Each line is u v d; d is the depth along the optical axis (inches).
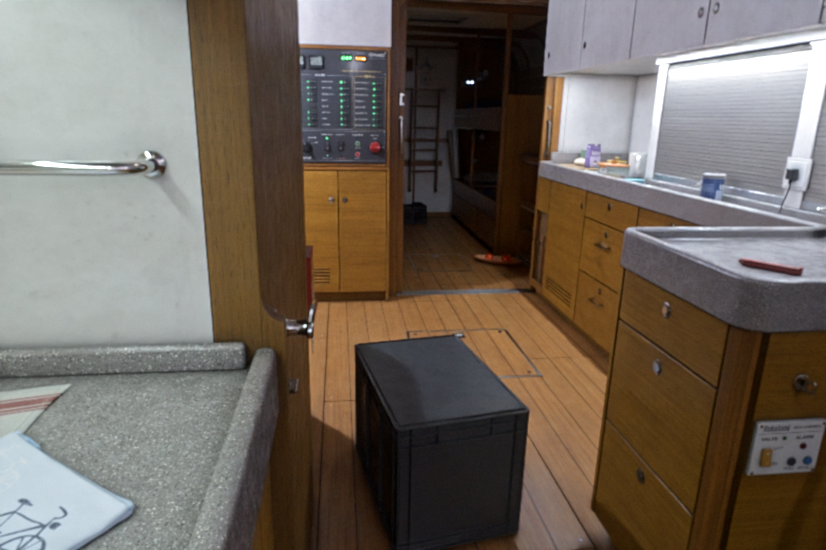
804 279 40.40
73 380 25.47
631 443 57.86
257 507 20.79
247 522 18.59
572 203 129.62
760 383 42.53
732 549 46.75
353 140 138.01
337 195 140.73
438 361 74.75
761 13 69.84
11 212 24.23
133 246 25.27
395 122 142.48
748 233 59.81
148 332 26.43
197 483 18.60
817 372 42.93
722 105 88.84
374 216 143.38
